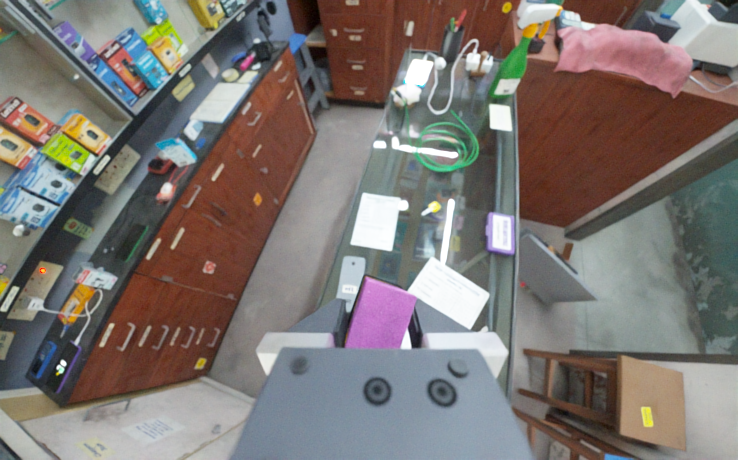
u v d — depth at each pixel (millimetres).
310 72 1674
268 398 55
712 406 535
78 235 695
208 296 1106
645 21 650
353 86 1833
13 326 559
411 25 1506
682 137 713
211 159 937
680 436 557
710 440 515
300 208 1664
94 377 653
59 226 561
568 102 769
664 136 738
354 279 449
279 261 1515
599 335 1182
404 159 573
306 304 1390
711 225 1171
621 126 771
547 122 864
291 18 1453
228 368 1281
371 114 1994
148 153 864
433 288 444
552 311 1256
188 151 835
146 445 597
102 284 660
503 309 418
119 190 795
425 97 661
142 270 758
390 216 512
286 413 51
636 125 746
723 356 540
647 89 633
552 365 977
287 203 1691
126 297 720
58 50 457
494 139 578
